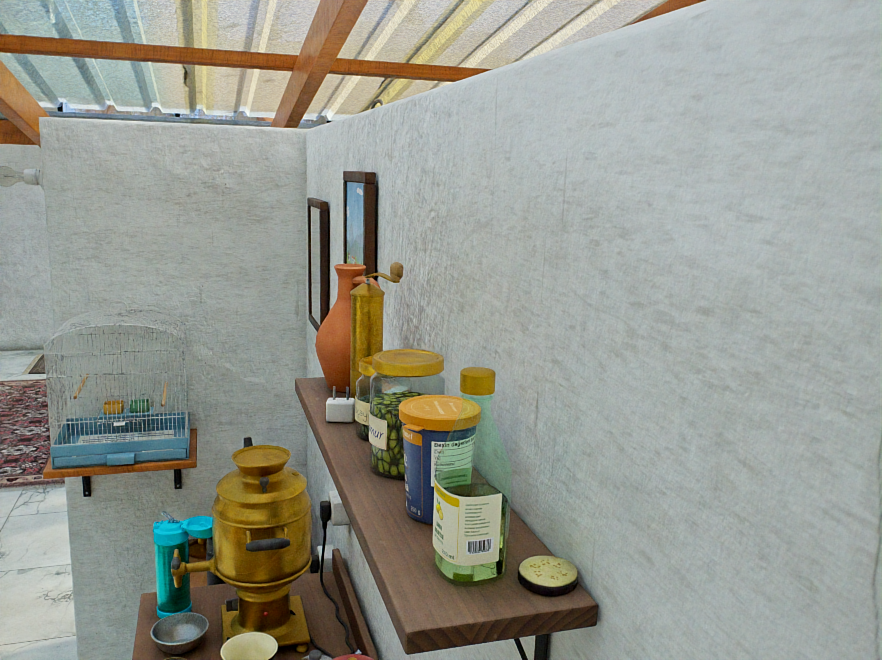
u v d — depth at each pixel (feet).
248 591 5.124
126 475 8.027
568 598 2.151
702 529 1.687
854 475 1.283
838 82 1.292
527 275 2.561
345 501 2.801
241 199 7.779
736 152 1.542
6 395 19.793
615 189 1.997
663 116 1.780
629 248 1.940
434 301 3.625
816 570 1.369
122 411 7.600
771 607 1.482
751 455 1.526
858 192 1.260
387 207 4.488
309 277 7.337
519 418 2.669
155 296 7.740
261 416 8.303
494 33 9.214
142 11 8.326
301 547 5.145
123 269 7.603
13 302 24.243
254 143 7.708
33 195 23.780
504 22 8.831
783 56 1.411
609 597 2.098
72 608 10.531
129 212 7.511
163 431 7.807
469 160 3.080
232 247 7.850
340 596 5.977
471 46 9.708
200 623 5.399
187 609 5.652
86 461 6.982
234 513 4.963
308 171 7.714
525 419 2.618
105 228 7.480
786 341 1.425
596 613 2.133
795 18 1.380
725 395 1.599
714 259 1.619
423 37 9.329
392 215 4.379
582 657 2.264
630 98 1.914
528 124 2.513
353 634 5.457
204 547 8.049
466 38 9.388
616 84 1.976
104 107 12.629
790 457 1.423
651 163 1.834
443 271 3.470
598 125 2.072
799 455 1.401
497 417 2.872
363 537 2.489
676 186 1.740
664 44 1.768
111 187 7.420
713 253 1.621
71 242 7.421
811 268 1.361
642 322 1.894
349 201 5.252
